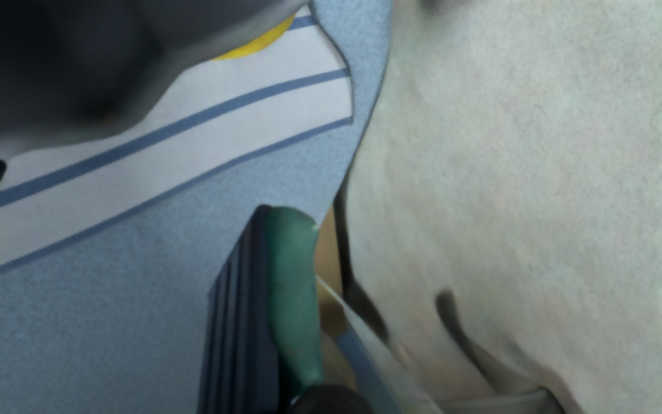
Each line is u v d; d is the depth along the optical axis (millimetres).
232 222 344
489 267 838
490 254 817
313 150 358
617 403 699
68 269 275
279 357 87
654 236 517
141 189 275
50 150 229
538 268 719
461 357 1127
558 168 593
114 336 331
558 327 741
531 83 570
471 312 977
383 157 1010
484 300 907
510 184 687
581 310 676
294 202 379
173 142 272
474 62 639
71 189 247
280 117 315
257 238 105
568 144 563
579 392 771
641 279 558
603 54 474
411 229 1049
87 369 332
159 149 269
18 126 115
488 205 758
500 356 953
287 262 102
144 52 129
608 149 518
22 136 115
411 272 1160
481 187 752
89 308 302
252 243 105
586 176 561
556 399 842
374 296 1516
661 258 522
